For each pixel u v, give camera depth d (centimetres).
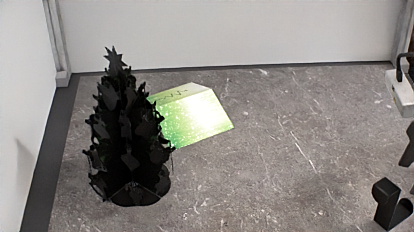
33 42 109.4
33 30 109.5
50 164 107.6
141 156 96.4
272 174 104.1
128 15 124.1
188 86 125.2
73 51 129.3
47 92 119.9
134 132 93.6
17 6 98.5
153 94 125.0
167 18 125.1
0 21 88.7
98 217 96.2
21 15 101.1
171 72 131.9
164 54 131.3
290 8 125.0
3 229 85.7
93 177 93.4
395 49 132.1
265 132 113.8
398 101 73.9
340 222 94.2
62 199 99.7
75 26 125.0
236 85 127.2
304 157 107.6
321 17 126.9
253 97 123.4
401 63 129.6
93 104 122.4
